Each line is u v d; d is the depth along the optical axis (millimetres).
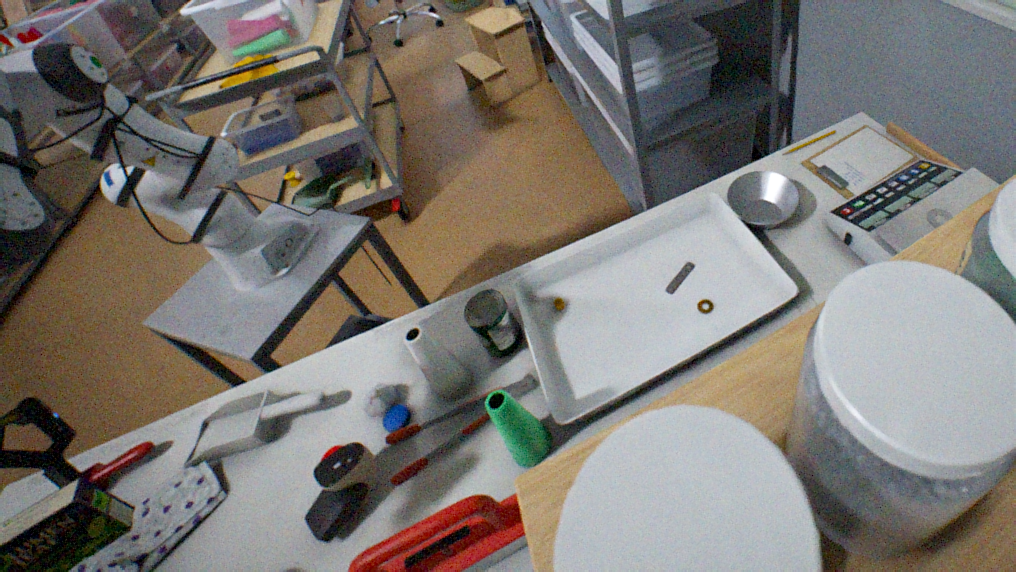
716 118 1733
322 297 1940
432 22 4326
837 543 234
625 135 1707
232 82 1725
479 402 742
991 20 1055
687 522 143
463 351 829
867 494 178
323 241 1158
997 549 227
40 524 351
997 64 1082
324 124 2048
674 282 909
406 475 656
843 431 225
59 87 626
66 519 362
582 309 879
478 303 789
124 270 2142
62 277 2132
